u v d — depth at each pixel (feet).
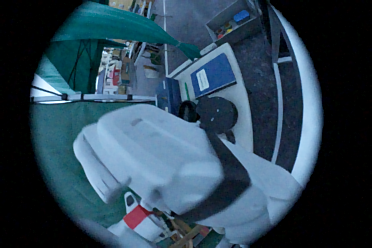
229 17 2.152
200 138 0.227
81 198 1.019
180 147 0.183
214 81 1.077
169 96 1.540
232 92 0.937
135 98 2.313
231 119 0.772
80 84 5.976
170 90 1.576
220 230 0.710
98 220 1.050
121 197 1.602
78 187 1.074
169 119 0.276
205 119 1.026
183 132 0.230
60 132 1.076
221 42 2.548
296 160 0.388
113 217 1.307
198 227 1.117
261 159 0.203
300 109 0.424
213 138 0.201
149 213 0.414
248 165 0.166
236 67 0.855
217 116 0.897
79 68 5.388
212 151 0.188
